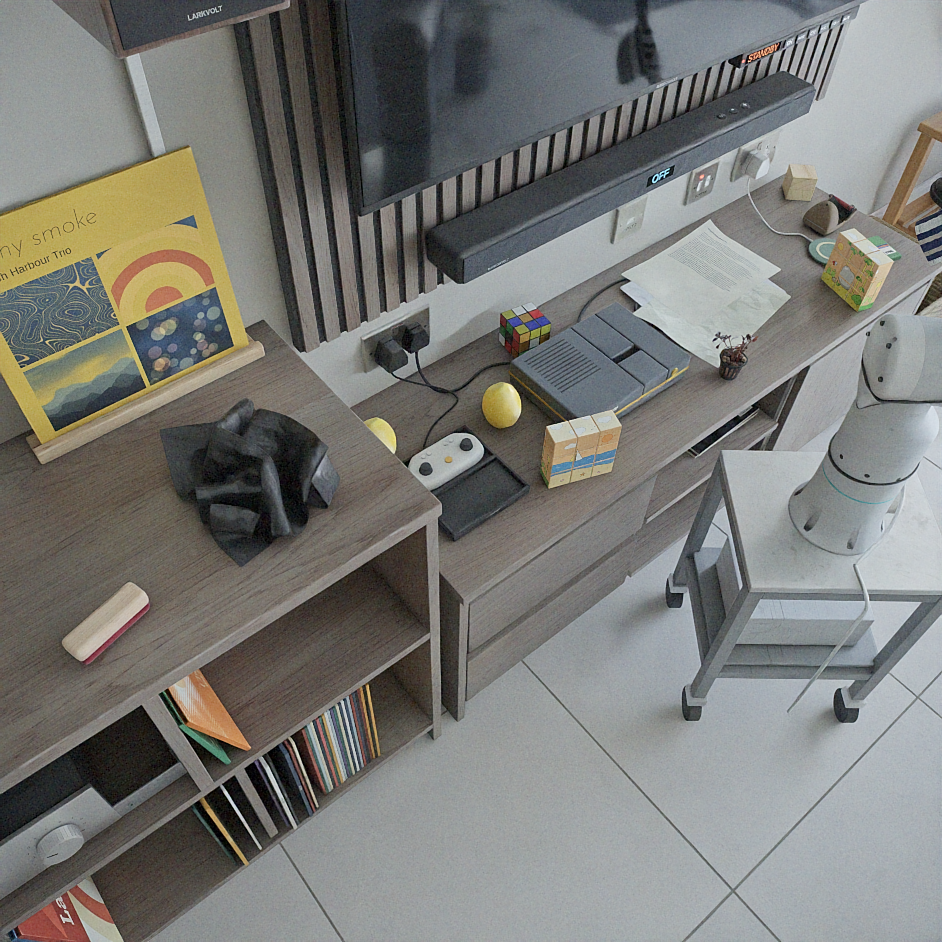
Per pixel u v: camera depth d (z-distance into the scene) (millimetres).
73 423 1141
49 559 1034
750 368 1676
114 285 1072
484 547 1400
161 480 1114
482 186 1399
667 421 1583
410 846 1592
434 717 1632
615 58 1293
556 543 1478
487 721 1748
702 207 1961
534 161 1449
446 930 1504
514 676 1812
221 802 1548
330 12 1039
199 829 1517
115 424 1161
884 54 2060
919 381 1123
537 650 1851
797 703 1785
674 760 1704
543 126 1286
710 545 2031
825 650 1620
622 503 1556
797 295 1819
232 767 1220
